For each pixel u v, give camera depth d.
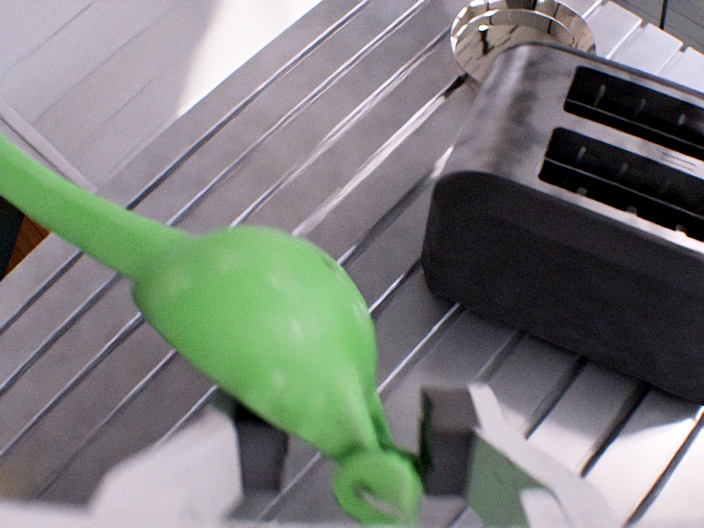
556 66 0.302
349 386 0.099
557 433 0.392
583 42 0.518
